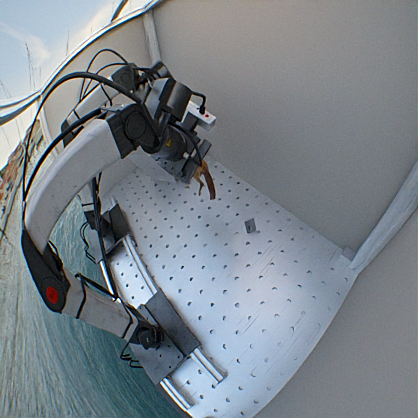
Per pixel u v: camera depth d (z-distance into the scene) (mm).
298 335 433
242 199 712
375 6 160
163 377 317
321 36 255
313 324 448
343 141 362
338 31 231
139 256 554
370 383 102
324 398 147
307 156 458
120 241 599
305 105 373
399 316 142
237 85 468
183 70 593
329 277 527
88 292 186
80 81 394
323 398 149
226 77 475
